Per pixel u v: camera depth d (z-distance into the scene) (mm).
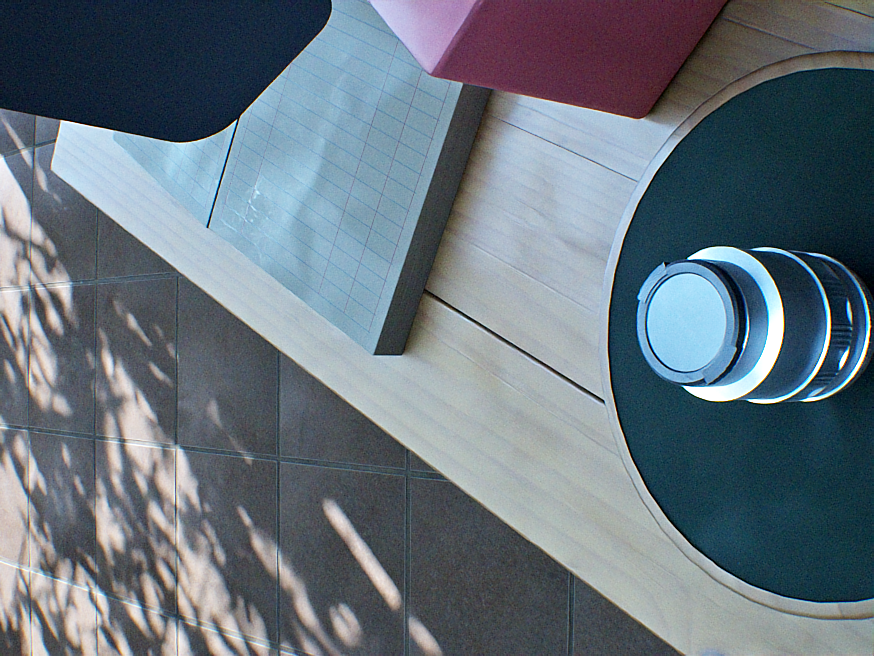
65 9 102
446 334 648
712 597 523
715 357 391
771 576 472
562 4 479
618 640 1540
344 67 684
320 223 695
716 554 491
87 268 2562
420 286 658
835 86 458
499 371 620
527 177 610
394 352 668
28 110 111
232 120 125
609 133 574
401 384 672
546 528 594
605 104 535
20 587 2771
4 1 98
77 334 2586
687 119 510
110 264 2491
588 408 578
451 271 647
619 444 530
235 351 2161
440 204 642
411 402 665
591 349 578
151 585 2347
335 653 1942
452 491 1765
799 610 462
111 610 2460
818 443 459
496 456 619
